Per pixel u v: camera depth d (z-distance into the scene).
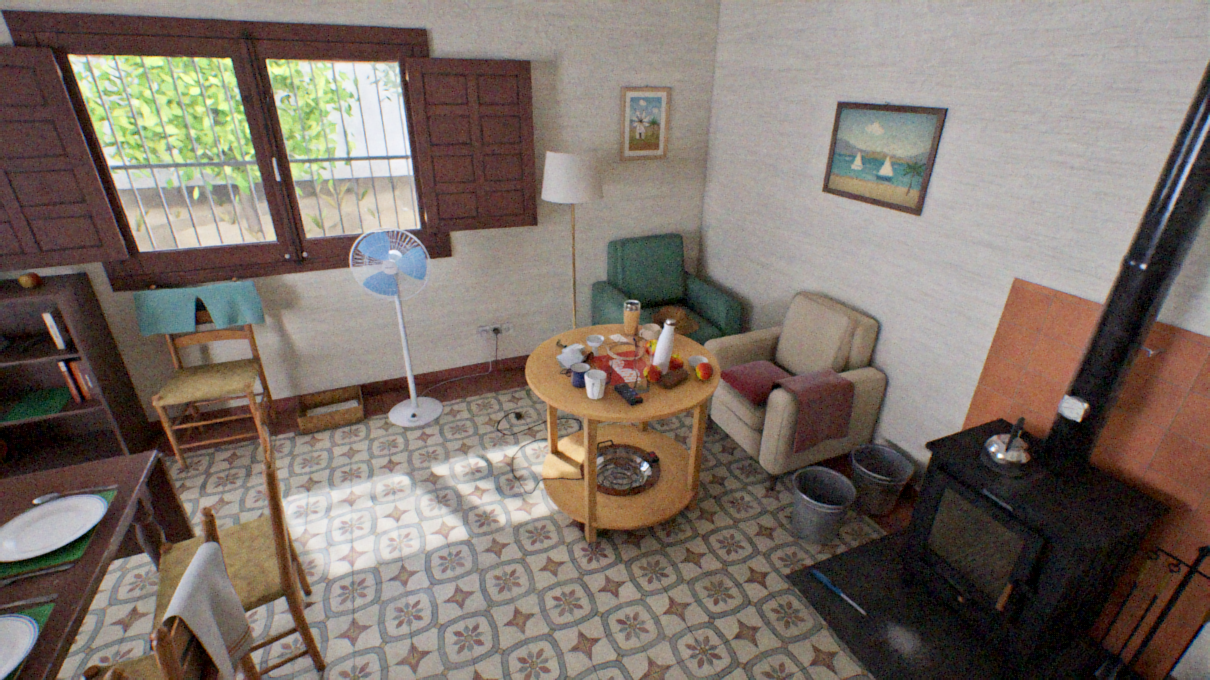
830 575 2.382
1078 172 1.939
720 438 3.282
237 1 2.634
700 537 2.573
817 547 2.529
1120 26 1.772
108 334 2.923
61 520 1.577
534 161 3.390
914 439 2.747
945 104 2.334
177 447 2.891
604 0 3.293
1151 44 1.712
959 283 2.403
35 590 1.377
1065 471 1.889
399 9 2.904
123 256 2.793
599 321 3.941
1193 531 1.798
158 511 1.980
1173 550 1.854
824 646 2.087
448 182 3.279
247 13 2.666
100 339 2.834
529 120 3.283
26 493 1.689
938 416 2.602
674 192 4.005
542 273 3.841
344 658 2.016
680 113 3.778
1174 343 1.766
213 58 2.672
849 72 2.752
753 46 3.360
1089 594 1.825
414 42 2.970
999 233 2.217
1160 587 1.742
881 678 1.975
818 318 2.883
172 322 2.955
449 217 3.360
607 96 3.530
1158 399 1.826
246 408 3.396
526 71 3.168
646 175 3.861
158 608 1.696
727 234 3.917
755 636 2.120
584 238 3.863
